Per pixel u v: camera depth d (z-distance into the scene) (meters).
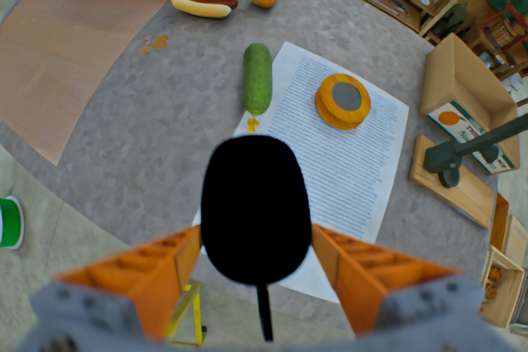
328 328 1.157
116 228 0.320
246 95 0.345
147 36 0.375
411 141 0.414
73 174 0.319
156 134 0.351
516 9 0.836
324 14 0.437
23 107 0.312
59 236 1.015
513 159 0.333
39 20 0.343
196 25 0.391
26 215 0.982
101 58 0.355
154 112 0.356
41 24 0.342
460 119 0.359
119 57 0.361
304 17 0.428
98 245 1.055
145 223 0.328
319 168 0.378
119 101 0.349
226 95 0.376
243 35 0.400
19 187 0.994
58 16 0.353
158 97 0.360
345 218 0.371
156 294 0.066
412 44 0.466
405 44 0.461
